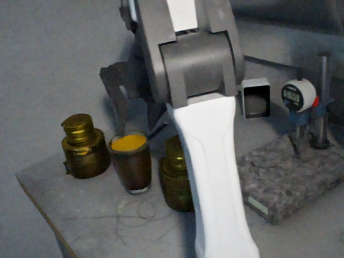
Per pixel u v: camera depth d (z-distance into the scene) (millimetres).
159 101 385
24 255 1157
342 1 526
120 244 695
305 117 725
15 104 1002
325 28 914
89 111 1143
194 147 390
